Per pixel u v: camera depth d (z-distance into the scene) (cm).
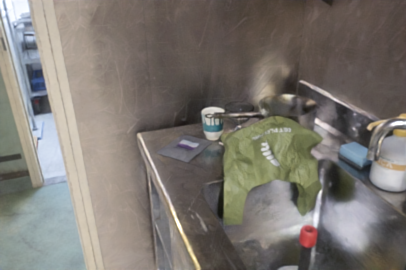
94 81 122.1
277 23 137.2
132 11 117.0
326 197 118.8
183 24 124.6
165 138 128.0
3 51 211.7
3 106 225.4
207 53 132.3
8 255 196.8
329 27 127.4
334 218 116.7
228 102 144.3
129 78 125.9
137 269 164.8
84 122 127.0
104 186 140.6
